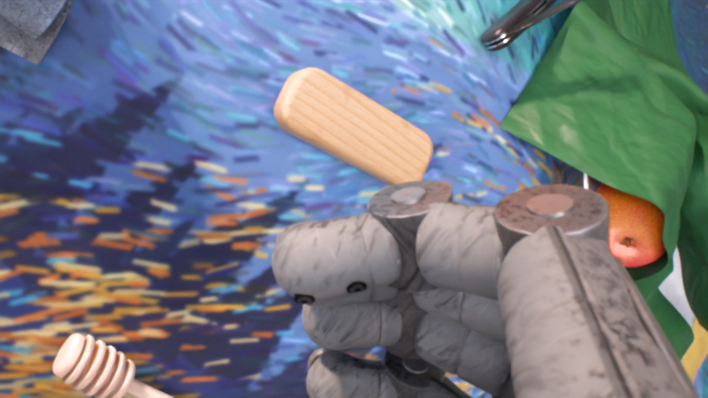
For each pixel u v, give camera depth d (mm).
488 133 336
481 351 103
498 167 345
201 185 255
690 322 431
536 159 361
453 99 319
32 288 223
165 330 256
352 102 250
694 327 498
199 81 247
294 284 78
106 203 235
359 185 297
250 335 278
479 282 69
